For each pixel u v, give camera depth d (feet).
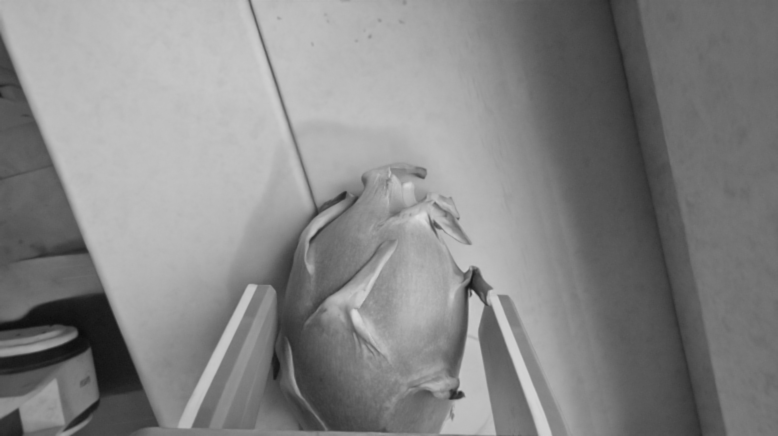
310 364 0.431
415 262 0.446
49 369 2.334
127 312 0.602
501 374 0.410
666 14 0.490
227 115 0.599
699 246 0.546
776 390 0.502
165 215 0.598
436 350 0.441
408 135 0.643
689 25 0.467
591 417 0.738
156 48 0.577
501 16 0.649
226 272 0.618
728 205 0.488
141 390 3.005
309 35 0.607
